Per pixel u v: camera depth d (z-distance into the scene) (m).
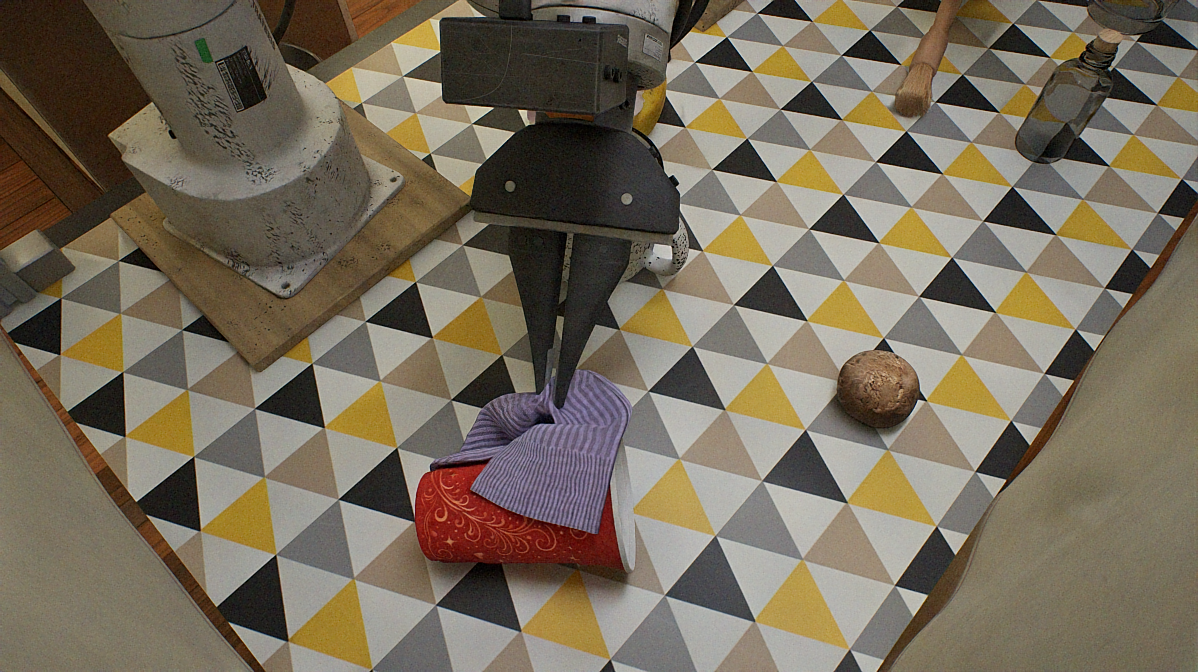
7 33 1.183
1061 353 0.485
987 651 0.263
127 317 0.522
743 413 0.470
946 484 0.441
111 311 0.526
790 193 0.565
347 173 0.507
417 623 0.409
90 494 0.419
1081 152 0.578
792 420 0.466
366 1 1.962
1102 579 0.212
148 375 0.497
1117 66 0.628
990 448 0.452
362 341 0.506
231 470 0.459
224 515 0.444
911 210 0.552
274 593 0.420
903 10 0.676
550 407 0.390
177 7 0.378
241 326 0.499
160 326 0.518
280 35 0.551
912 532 0.427
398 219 0.545
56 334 0.517
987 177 0.567
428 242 0.546
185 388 0.491
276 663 0.400
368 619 0.411
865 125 0.600
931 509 0.434
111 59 1.319
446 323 0.512
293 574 0.425
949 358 0.486
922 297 0.512
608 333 0.504
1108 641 0.185
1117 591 0.198
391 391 0.485
